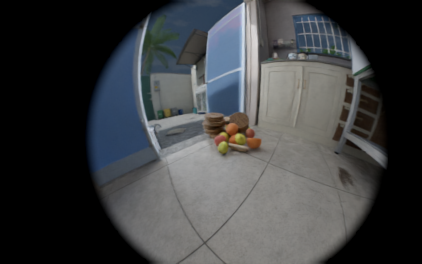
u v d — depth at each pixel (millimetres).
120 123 117
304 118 586
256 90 812
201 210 155
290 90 579
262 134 720
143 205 94
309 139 605
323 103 412
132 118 166
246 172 308
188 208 150
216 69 1009
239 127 615
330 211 83
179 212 131
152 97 1713
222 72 960
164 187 189
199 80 2330
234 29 489
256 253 57
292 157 387
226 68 887
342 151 360
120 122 116
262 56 709
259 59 678
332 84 286
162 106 2174
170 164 307
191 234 86
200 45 1127
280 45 592
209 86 1275
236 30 488
